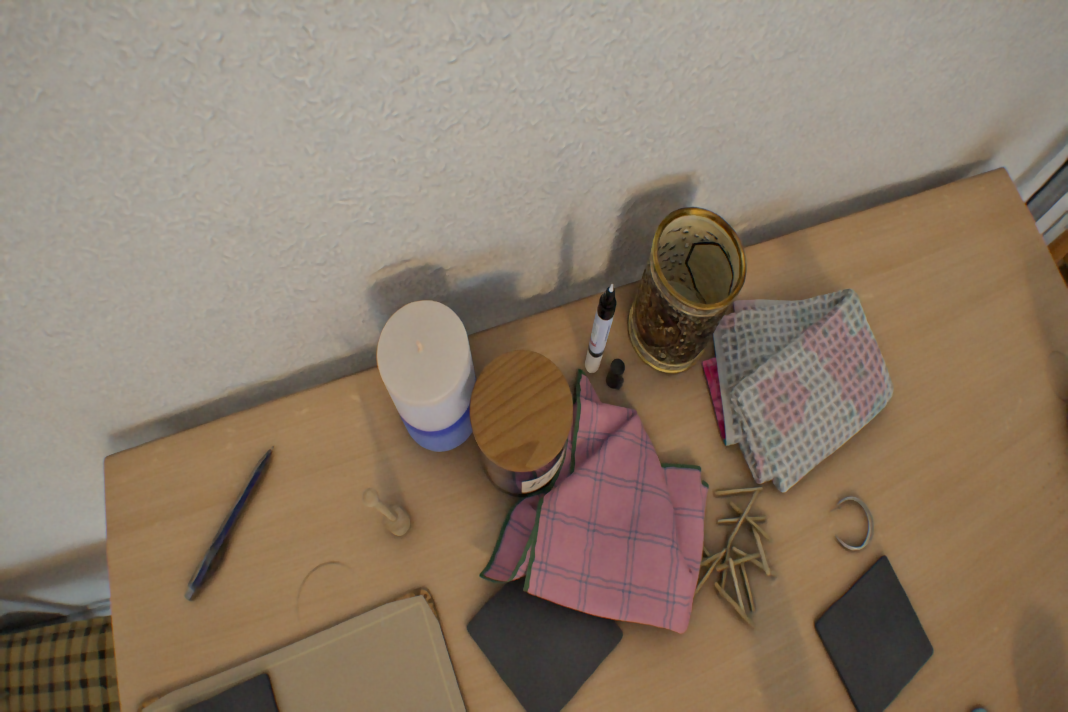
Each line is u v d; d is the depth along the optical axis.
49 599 0.911
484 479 0.517
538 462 0.423
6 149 0.250
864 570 0.497
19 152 0.255
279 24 0.267
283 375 0.551
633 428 0.520
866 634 0.471
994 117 0.603
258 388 0.554
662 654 0.470
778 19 0.377
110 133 0.273
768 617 0.482
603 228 0.533
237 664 0.451
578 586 0.468
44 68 0.228
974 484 0.527
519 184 0.441
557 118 0.395
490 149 0.399
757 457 0.511
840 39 0.412
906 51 0.447
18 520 0.602
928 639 0.469
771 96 0.448
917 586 0.491
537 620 0.472
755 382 0.514
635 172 0.477
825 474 0.528
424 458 0.521
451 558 0.493
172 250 0.362
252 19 0.259
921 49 0.451
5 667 0.644
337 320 0.507
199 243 0.367
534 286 0.579
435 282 0.513
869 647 0.467
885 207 0.640
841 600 0.482
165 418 0.536
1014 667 0.461
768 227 0.647
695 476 0.512
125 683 0.436
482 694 0.455
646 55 0.371
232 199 0.349
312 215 0.389
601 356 0.524
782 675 0.465
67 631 0.682
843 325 0.530
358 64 0.305
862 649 0.466
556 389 0.443
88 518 0.668
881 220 0.633
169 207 0.332
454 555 0.494
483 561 0.493
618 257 0.588
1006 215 0.651
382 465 0.518
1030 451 0.540
